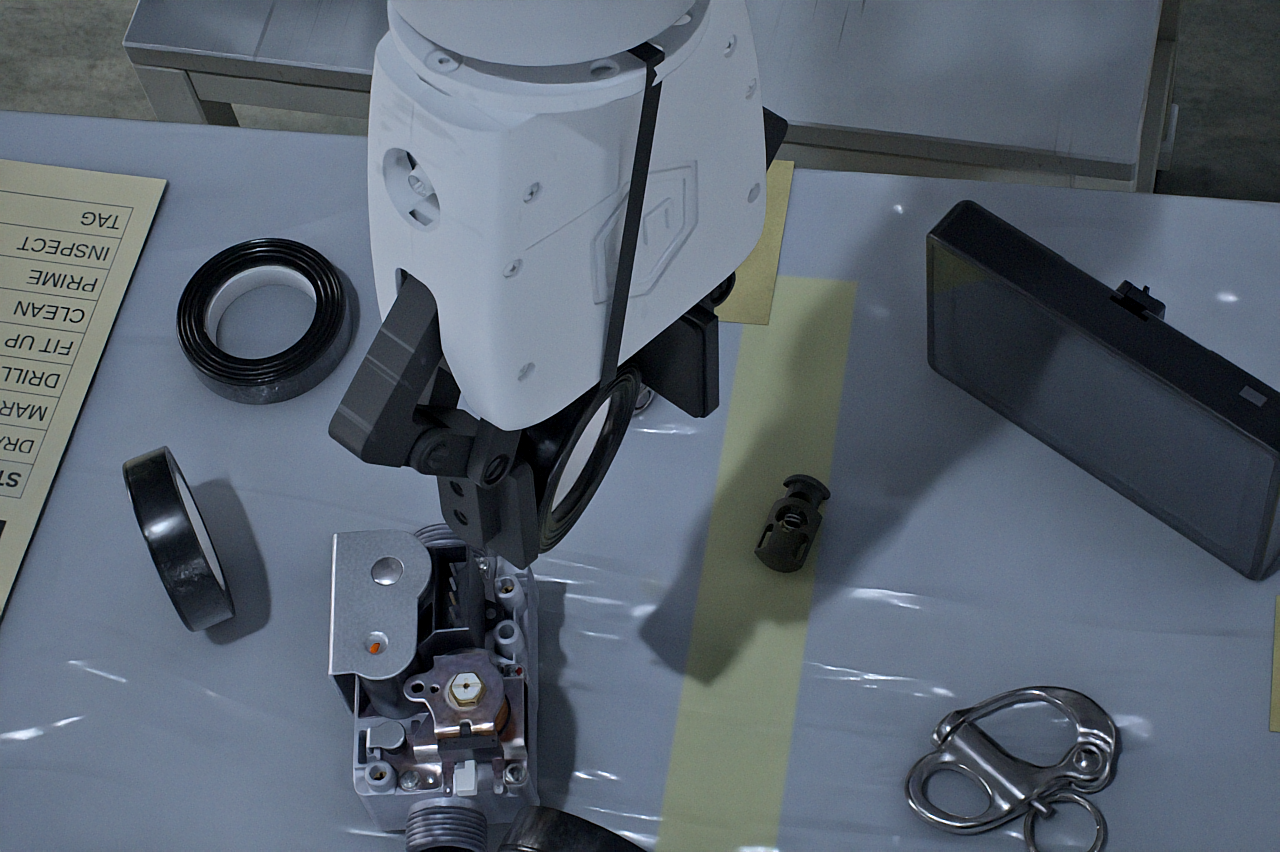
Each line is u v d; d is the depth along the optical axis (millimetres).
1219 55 1866
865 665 852
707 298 701
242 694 871
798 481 877
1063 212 929
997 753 818
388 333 626
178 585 840
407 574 802
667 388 733
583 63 579
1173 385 792
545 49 562
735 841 827
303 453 915
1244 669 836
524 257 598
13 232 975
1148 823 815
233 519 905
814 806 830
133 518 909
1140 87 1125
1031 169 1127
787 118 1137
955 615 857
